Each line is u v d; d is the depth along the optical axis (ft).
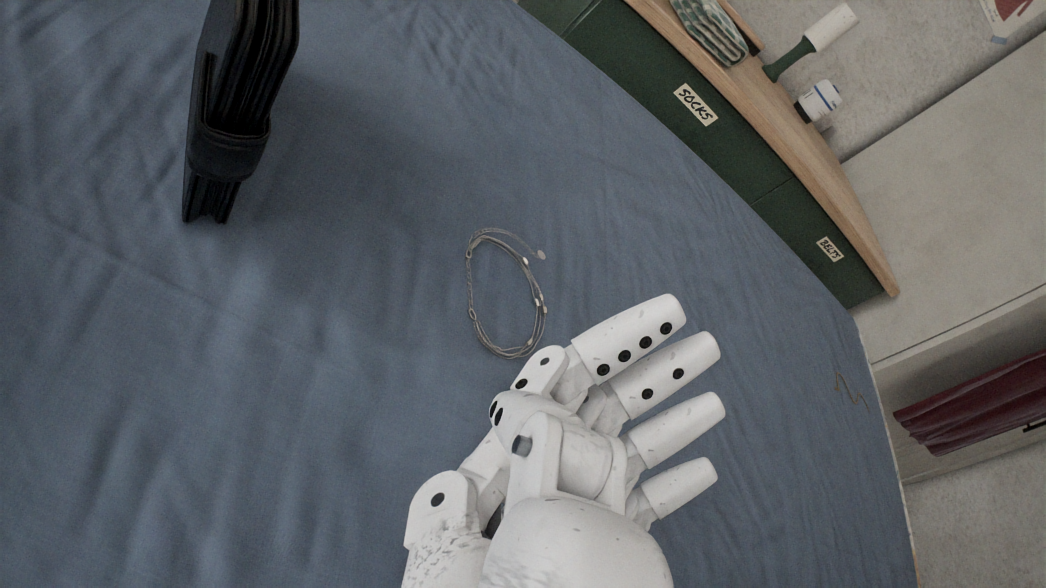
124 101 0.567
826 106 3.017
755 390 1.278
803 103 3.098
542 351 0.450
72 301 0.442
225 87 0.402
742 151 2.260
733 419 1.138
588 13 1.850
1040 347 2.541
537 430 0.244
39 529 0.340
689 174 1.677
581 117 1.346
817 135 3.373
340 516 0.529
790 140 2.233
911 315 2.844
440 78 1.025
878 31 2.903
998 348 2.611
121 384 0.445
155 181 0.557
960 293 2.593
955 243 2.727
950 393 2.628
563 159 1.175
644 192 1.370
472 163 0.957
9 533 0.321
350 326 0.648
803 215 2.508
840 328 2.162
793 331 1.677
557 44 1.506
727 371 1.219
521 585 0.172
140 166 0.551
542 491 0.213
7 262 0.409
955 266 2.679
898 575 1.483
